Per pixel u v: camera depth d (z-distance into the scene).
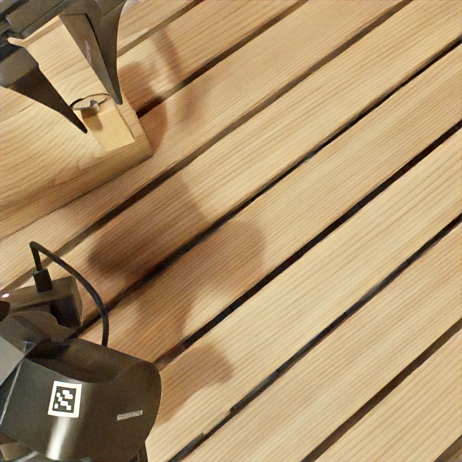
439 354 0.482
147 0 0.586
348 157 0.535
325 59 0.582
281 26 0.578
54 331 0.245
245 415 0.465
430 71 0.564
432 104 0.553
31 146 0.462
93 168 0.469
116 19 0.234
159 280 0.498
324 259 0.506
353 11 0.584
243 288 0.497
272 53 0.569
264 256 0.506
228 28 0.577
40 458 0.256
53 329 0.247
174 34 0.574
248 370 0.476
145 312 0.489
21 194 0.449
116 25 0.240
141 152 0.498
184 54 0.567
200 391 0.470
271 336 0.484
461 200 0.524
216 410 0.466
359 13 0.584
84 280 0.323
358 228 0.515
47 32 0.587
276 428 0.462
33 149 0.461
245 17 0.581
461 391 0.473
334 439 0.472
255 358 0.479
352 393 0.472
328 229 1.439
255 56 0.567
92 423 0.192
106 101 0.304
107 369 0.209
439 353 0.482
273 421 0.464
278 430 0.462
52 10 0.190
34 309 0.318
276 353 0.480
